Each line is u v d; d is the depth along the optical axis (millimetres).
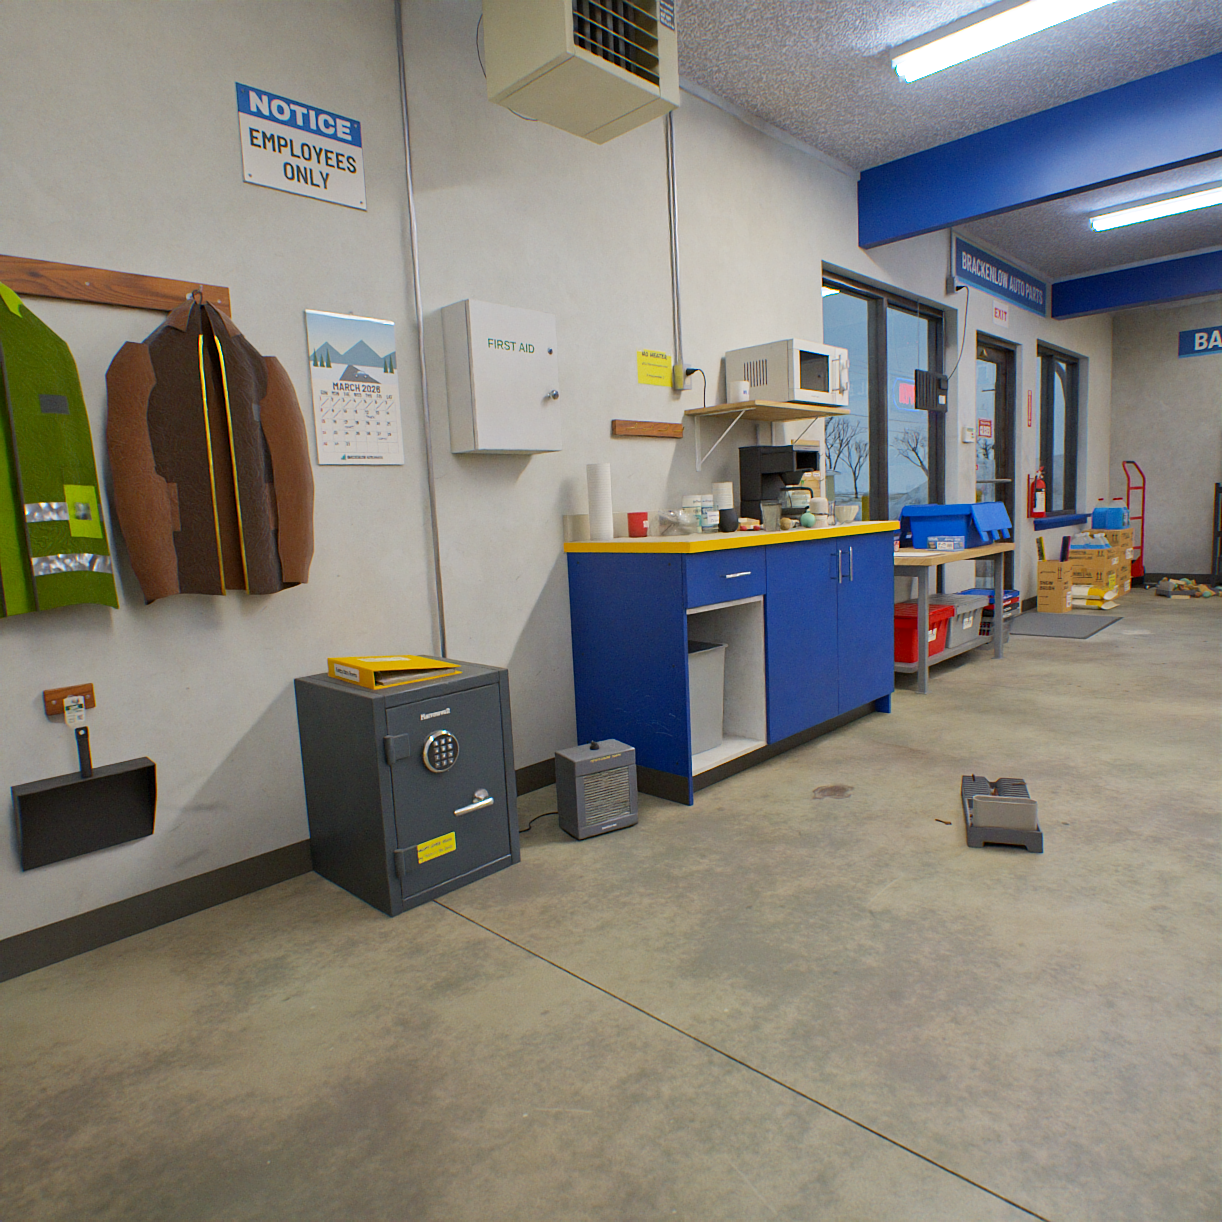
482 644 2803
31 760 1882
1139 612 6478
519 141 2795
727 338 3695
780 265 3967
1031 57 3310
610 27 2301
